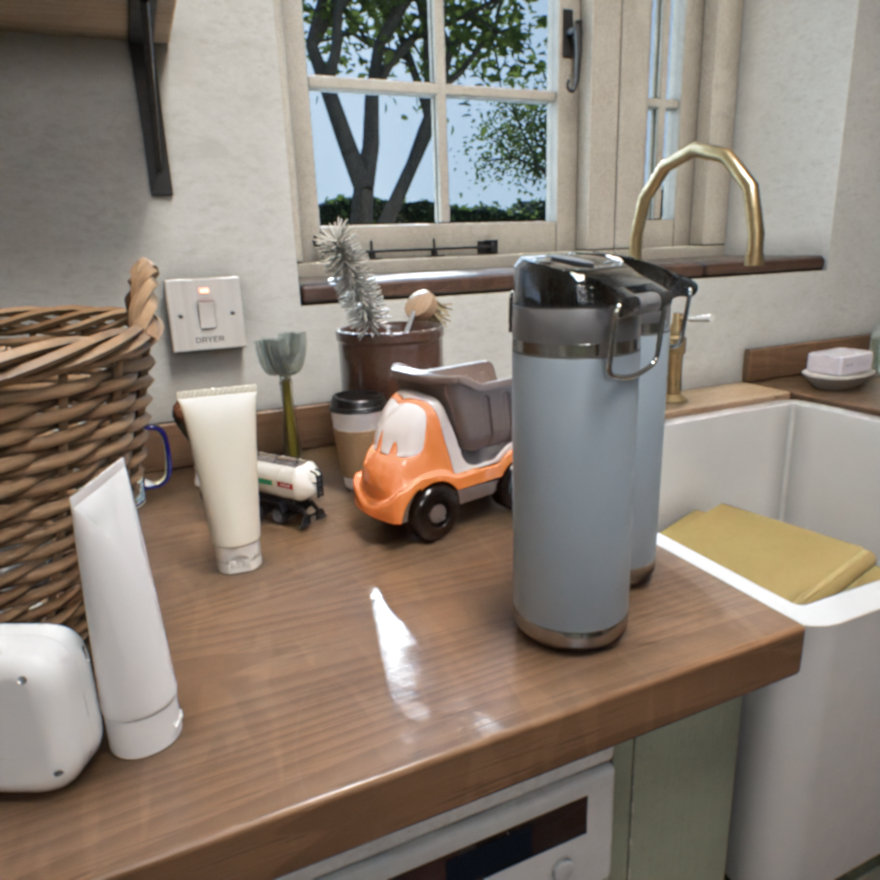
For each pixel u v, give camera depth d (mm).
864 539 1044
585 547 420
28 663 324
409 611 508
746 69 1384
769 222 1387
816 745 523
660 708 428
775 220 1373
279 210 856
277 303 883
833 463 1075
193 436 547
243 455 559
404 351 773
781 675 473
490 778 382
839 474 1068
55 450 404
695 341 1194
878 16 1188
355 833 352
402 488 598
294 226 1111
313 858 344
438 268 1232
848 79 1198
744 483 1123
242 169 827
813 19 1240
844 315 1337
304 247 1169
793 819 543
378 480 604
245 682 431
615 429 403
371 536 642
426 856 411
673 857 549
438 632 479
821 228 1285
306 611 513
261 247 858
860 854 598
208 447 548
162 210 802
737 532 950
